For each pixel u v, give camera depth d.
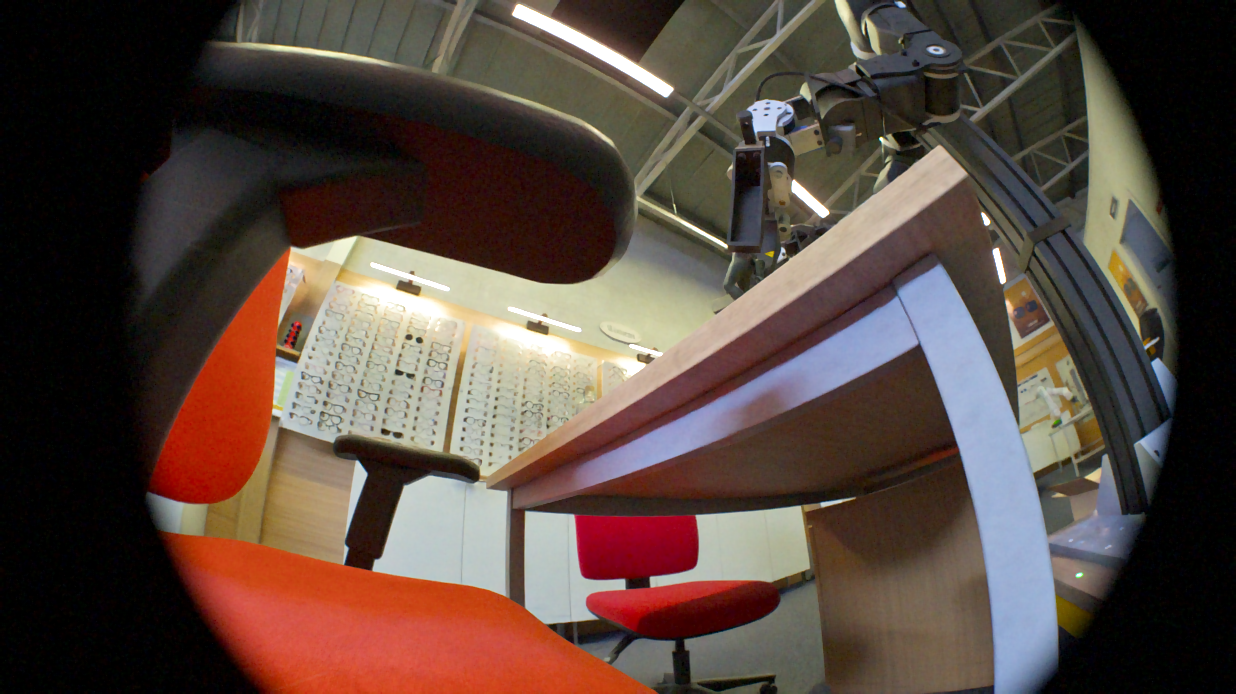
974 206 0.129
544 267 0.147
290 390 1.416
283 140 0.072
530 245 0.137
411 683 0.077
